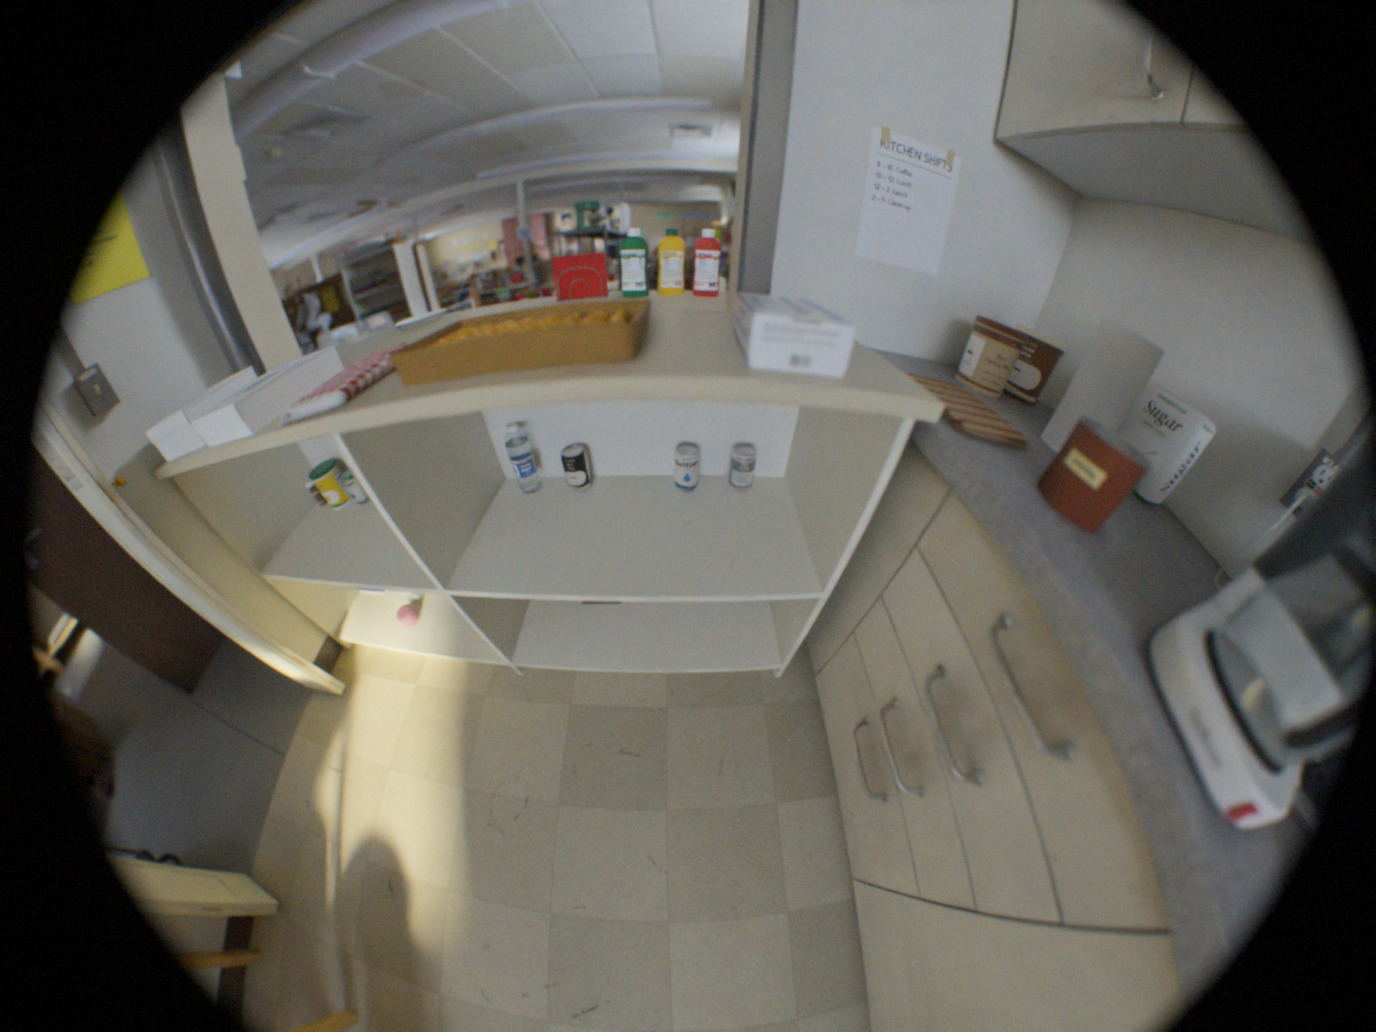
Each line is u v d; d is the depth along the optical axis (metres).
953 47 0.193
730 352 0.408
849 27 0.210
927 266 0.546
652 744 0.885
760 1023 0.349
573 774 0.801
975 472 0.322
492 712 0.894
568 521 0.811
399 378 0.378
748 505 0.883
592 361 0.355
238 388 0.349
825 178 0.441
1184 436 0.236
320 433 0.313
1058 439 0.393
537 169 3.501
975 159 0.358
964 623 0.377
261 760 0.543
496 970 0.384
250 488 0.550
